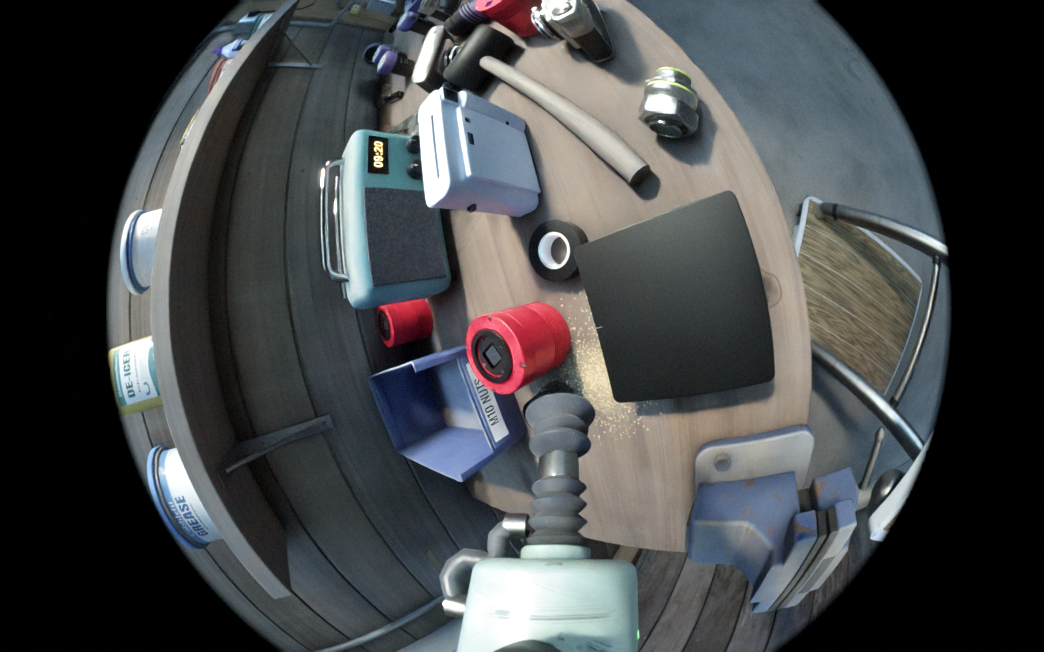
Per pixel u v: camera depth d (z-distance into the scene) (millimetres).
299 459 288
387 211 292
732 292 144
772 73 415
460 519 479
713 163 161
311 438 321
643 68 168
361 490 354
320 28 328
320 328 389
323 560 222
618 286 198
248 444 217
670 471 225
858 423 388
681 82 124
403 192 311
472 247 354
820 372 570
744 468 160
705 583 494
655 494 238
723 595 374
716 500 154
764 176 134
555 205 265
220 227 232
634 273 188
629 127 197
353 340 436
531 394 332
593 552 784
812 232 474
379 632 174
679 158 178
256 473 210
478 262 351
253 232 295
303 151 379
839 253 410
